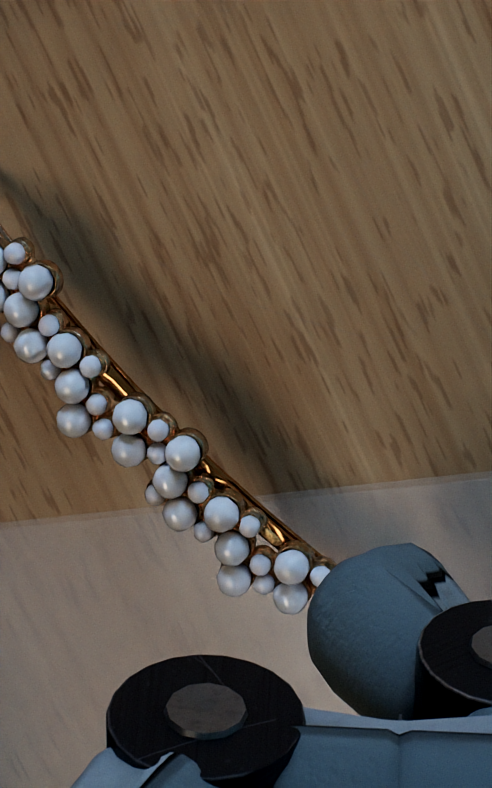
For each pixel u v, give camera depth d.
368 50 0.211
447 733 0.152
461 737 0.152
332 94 0.215
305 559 0.225
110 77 0.225
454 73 0.209
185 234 0.229
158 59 0.221
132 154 0.228
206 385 0.236
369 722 0.157
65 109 0.229
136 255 0.233
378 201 0.218
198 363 0.235
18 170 0.234
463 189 0.213
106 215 0.232
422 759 0.150
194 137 0.224
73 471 0.249
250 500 0.227
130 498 0.247
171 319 0.234
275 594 0.227
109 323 0.238
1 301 0.227
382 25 0.210
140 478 0.245
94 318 0.239
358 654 0.199
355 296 0.224
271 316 0.229
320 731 0.152
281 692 0.156
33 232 0.237
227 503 0.224
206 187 0.225
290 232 0.224
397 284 0.221
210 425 0.238
